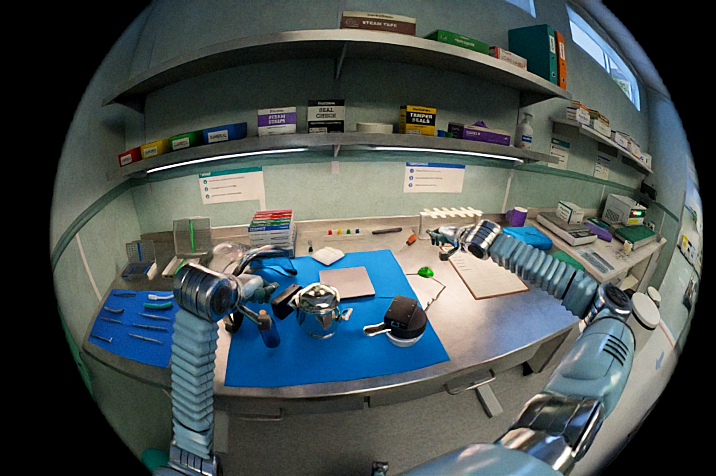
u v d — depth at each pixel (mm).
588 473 371
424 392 551
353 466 854
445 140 796
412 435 1029
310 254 888
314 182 1031
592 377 157
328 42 579
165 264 744
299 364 488
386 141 760
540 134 1143
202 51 450
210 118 793
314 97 869
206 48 450
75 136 230
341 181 1056
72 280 305
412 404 1209
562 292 372
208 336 267
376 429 1064
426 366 502
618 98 1108
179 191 886
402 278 790
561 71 698
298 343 540
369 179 1079
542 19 785
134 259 690
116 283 578
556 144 1188
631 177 1563
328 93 873
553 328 577
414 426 1080
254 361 476
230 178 928
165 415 695
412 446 968
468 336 580
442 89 950
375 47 643
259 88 796
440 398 1238
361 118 950
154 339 443
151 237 862
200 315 260
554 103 1065
